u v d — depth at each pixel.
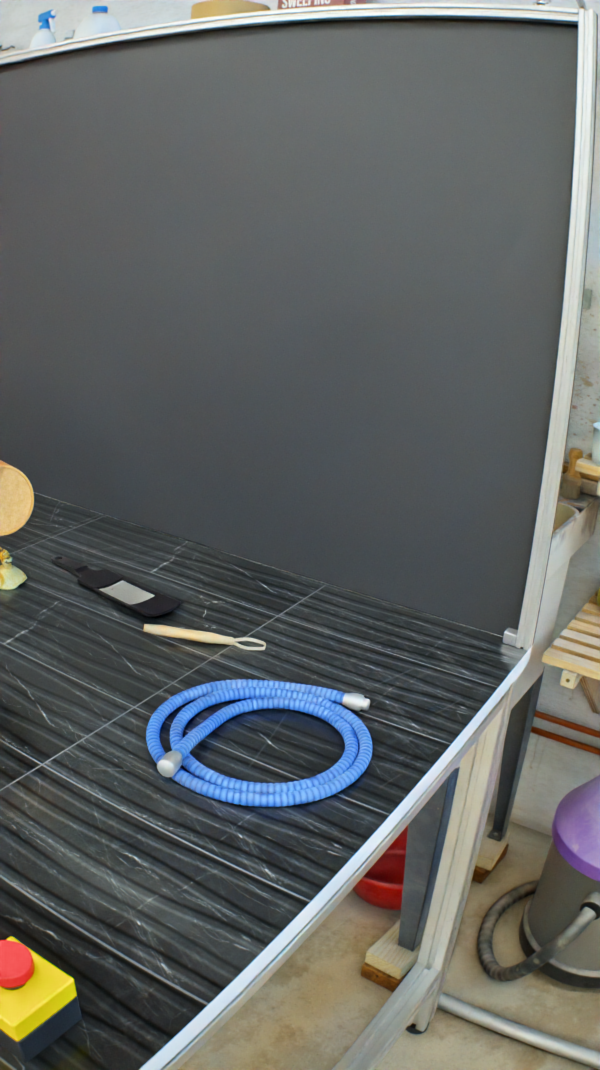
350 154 1.156
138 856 0.781
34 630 1.179
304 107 1.169
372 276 1.196
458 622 1.278
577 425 1.806
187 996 0.623
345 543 1.344
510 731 1.924
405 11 1.024
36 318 1.567
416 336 1.188
